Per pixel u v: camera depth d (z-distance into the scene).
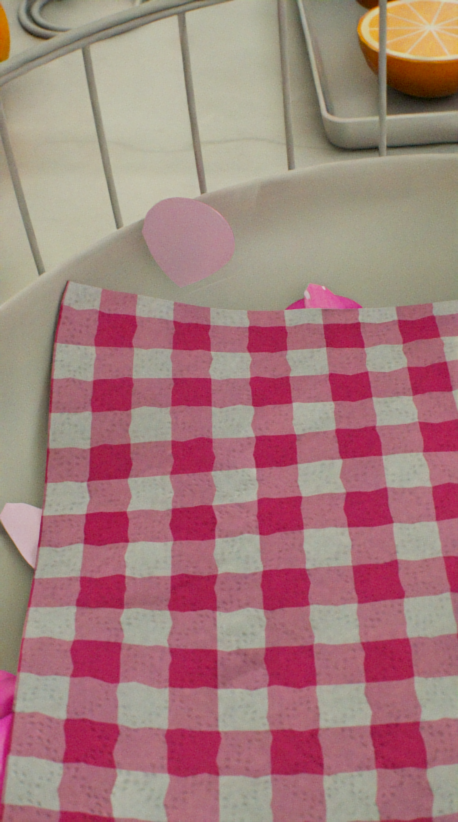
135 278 0.463
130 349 0.446
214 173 0.565
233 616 0.368
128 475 0.414
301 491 0.399
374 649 0.355
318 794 0.323
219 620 0.368
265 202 0.475
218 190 0.464
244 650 0.359
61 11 0.707
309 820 0.318
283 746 0.334
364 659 0.353
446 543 0.379
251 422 0.424
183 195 0.553
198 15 0.689
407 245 0.488
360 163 0.474
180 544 0.390
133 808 0.318
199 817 0.319
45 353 0.443
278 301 0.481
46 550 0.391
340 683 0.348
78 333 0.445
